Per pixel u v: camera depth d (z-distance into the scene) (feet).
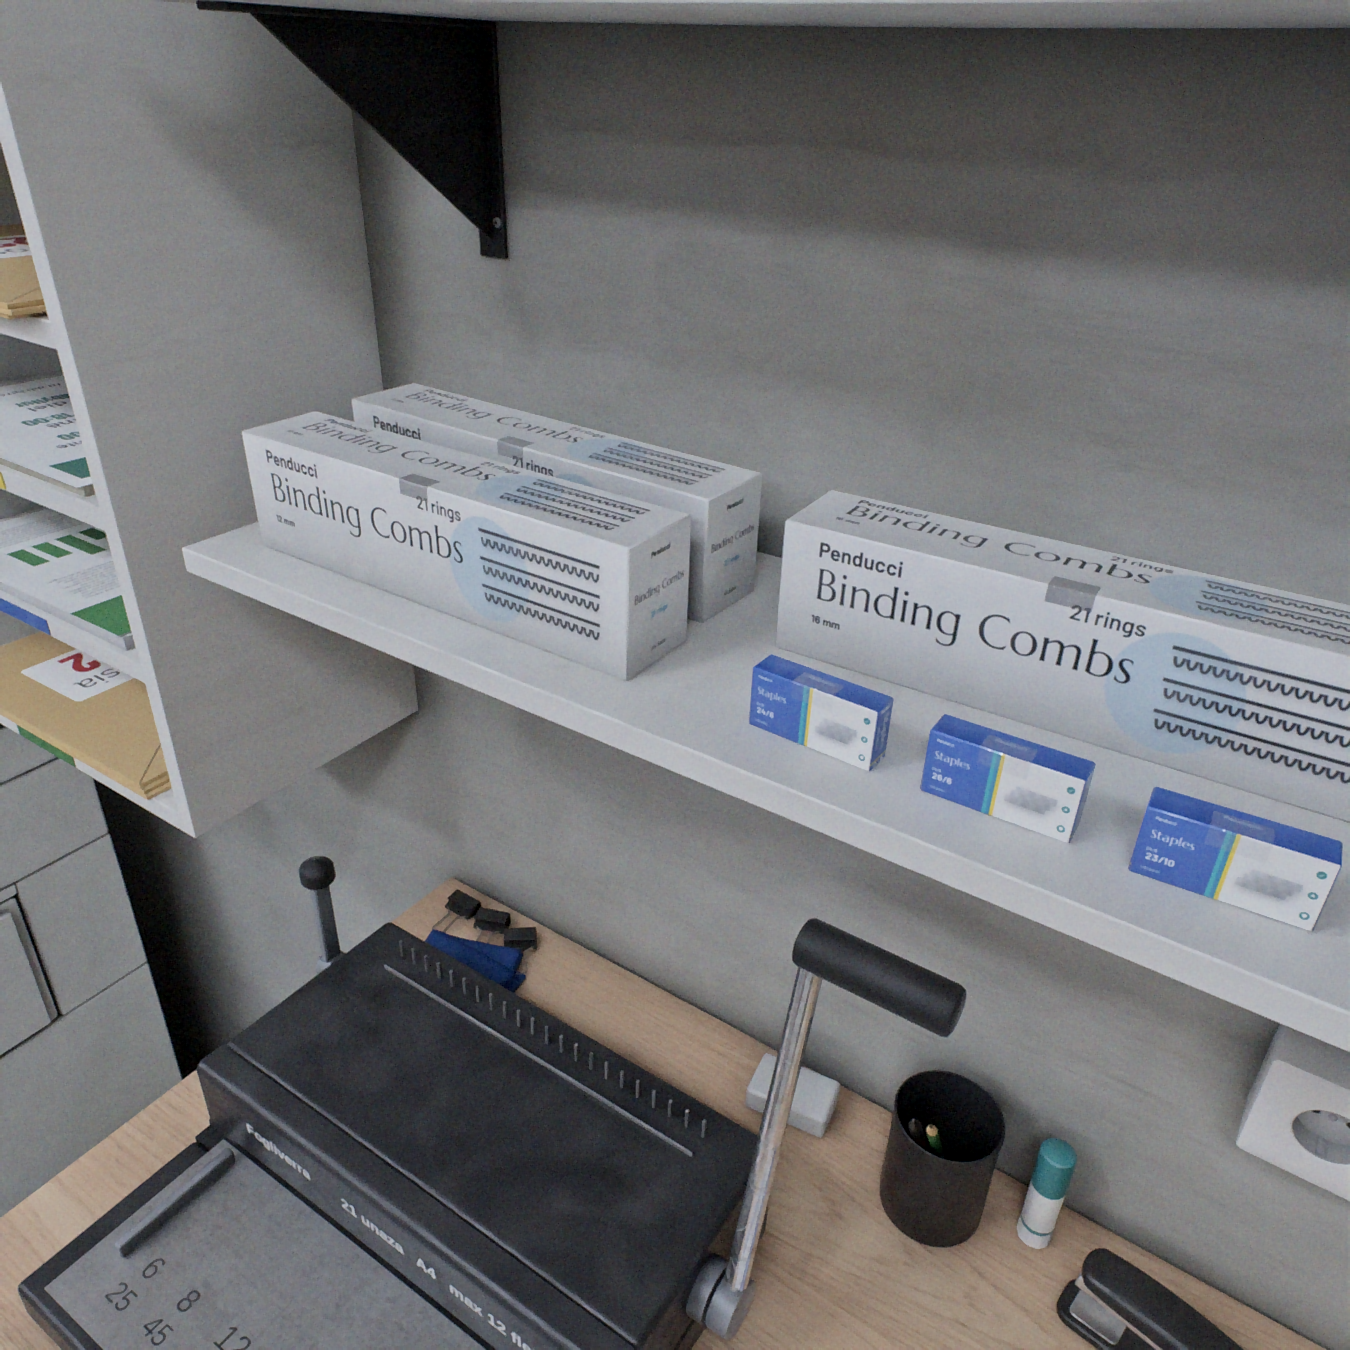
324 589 2.217
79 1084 4.695
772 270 2.165
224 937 5.137
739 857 2.915
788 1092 2.080
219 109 2.346
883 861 2.632
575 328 2.501
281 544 2.358
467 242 2.579
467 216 2.432
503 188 2.450
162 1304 2.345
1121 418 1.907
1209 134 1.671
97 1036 4.694
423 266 2.689
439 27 2.218
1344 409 1.717
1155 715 1.708
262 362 2.616
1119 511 1.974
